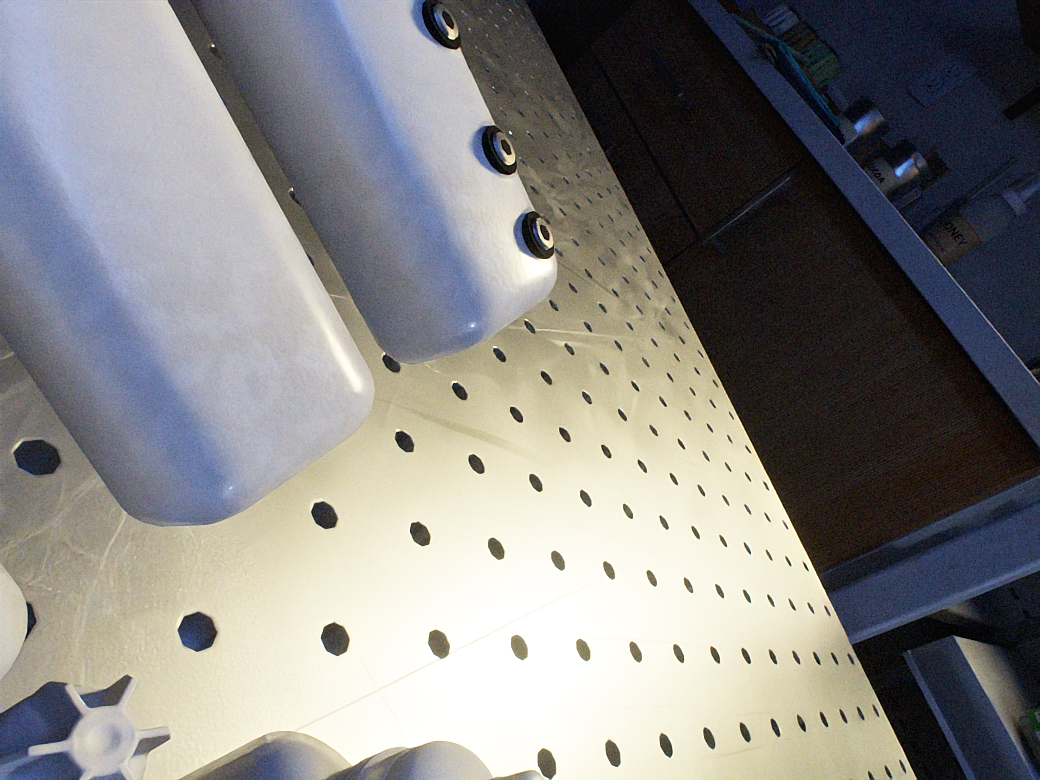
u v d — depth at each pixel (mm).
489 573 164
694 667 213
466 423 192
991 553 414
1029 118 1133
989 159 1159
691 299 844
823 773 241
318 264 180
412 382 183
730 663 233
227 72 199
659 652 202
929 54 1290
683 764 180
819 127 770
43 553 93
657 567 232
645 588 217
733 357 780
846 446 665
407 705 125
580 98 1116
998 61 1196
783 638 282
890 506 622
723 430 386
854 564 659
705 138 908
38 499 97
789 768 224
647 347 363
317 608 122
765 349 756
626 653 189
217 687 101
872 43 1382
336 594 127
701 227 867
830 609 354
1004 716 512
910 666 541
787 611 304
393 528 148
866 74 1371
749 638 257
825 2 1493
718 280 825
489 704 140
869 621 449
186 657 100
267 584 117
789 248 773
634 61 1053
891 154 987
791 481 691
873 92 1348
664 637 209
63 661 88
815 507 667
